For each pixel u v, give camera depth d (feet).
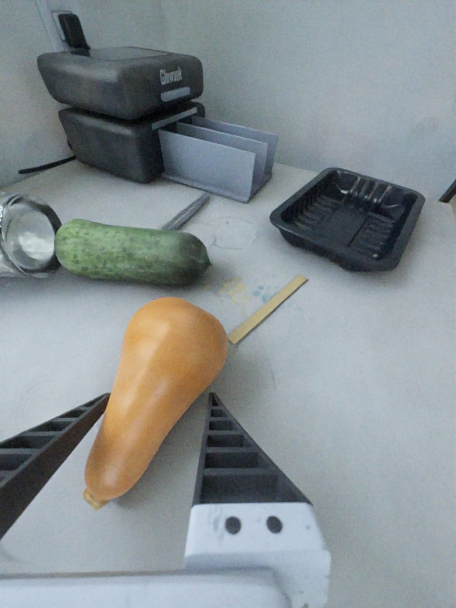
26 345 0.597
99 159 1.142
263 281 0.777
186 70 1.069
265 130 1.736
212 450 0.296
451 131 1.317
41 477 0.286
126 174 1.132
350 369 0.594
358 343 0.643
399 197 1.055
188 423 0.501
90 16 1.189
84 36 1.139
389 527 0.410
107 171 1.241
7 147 1.098
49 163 1.255
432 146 1.395
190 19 1.481
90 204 1.030
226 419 0.370
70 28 1.079
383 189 1.074
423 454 0.483
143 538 0.389
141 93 0.911
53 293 0.707
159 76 0.955
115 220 0.961
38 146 1.204
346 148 1.592
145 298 0.710
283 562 0.183
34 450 0.291
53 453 0.306
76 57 0.899
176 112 1.142
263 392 0.549
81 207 1.012
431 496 0.440
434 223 1.053
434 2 1.058
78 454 0.458
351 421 0.517
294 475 0.452
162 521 0.403
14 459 0.286
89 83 0.881
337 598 0.357
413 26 1.128
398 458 0.476
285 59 1.415
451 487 0.450
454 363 0.617
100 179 1.181
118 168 1.127
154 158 1.103
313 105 1.509
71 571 0.363
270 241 0.917
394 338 0.658
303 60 1.383
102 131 1.013
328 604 0.353
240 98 1.663
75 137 1.110
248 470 0.263
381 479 0.453
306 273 0.810
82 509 0.408
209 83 1.684
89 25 1.200
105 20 1.254
